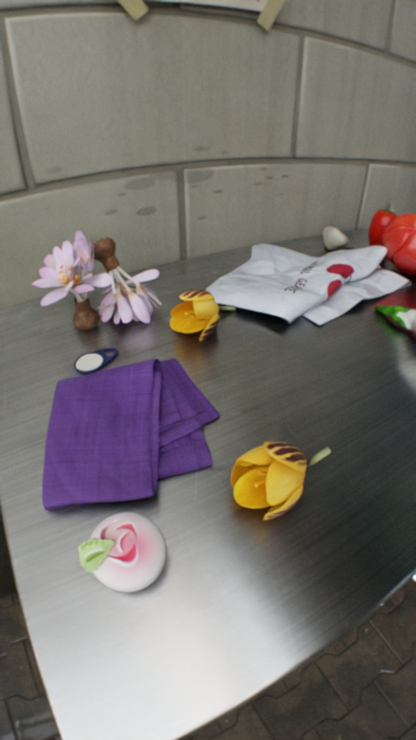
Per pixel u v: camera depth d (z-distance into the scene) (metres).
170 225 0.486
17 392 0.311
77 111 0.330
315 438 0.275
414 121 0.557
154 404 0.276
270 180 0.513
